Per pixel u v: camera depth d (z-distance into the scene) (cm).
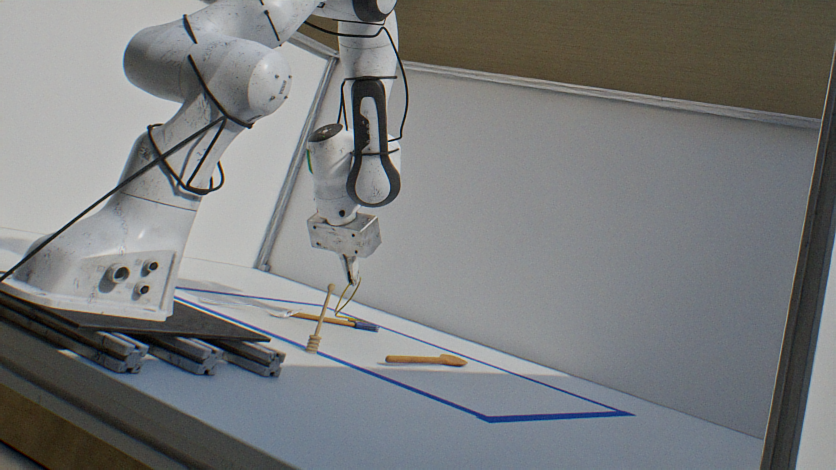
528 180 226.5
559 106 230.5
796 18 230.2
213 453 84.2
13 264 147.3
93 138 209.1
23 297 101.5
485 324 216.9
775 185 197.0
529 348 209.3
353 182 160.2
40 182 199.1
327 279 244.1
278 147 258.7
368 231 172.6
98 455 280.4
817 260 64.7
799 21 229.6
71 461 284.5
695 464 131.6
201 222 237.6
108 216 112.7
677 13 246.5
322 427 94.6
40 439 294.1
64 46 201.1
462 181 235.7
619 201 212.8
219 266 233.6
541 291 213.3
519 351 210.2
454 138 242.1
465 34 277.4
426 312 225.8
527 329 211.3
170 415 87.0
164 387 93.7
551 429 128.7
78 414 94.1
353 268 178.2
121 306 108.3
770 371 183.1
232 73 117.3
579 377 201.2
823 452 67.5
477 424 118.1
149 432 88.7
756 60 230.9
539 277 215.0
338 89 268.9
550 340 207.6
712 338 190.9
